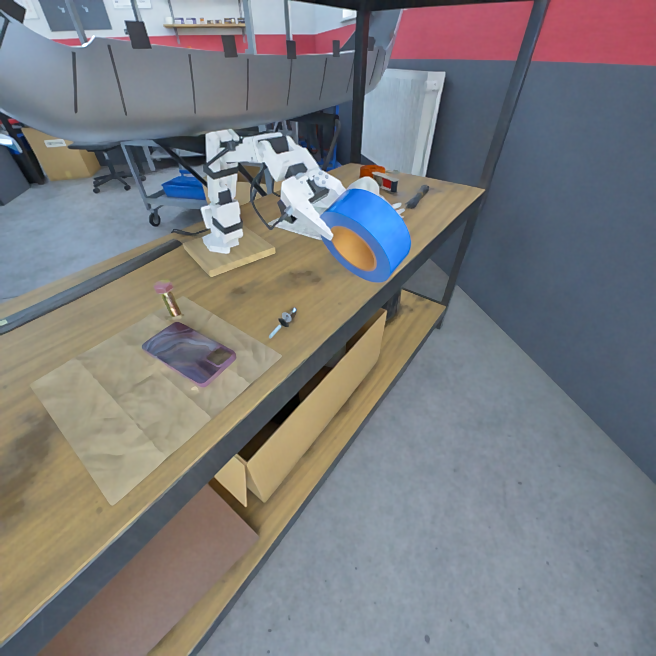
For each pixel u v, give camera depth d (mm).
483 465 1024
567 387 1227
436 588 784
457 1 859
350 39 1468
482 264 1587
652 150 828
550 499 940
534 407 1191
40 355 481
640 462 999
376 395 1066
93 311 564
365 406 1033
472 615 742
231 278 644
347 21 2653
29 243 2294
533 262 1283
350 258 466
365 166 1161
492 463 1029
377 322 979
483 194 1068
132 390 428
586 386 1146
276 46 3626
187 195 2388
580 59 958
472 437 1101
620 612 736
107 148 2881
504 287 1467
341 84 1189
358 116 1202
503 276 1461
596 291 1051
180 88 742
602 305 1040
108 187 3278
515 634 714
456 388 1264
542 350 1316
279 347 492
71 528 301
